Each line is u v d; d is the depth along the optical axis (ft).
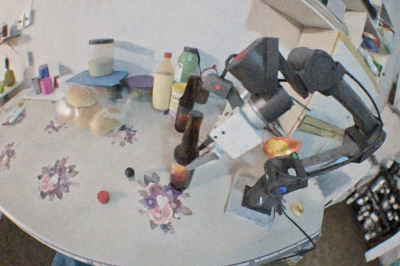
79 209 0.786
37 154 0.913
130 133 1.639
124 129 1.663
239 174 1.566
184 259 0.758
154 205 1.062
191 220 1.041
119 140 1.502
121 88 2.364
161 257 0.733
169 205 1.100
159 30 2.053
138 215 0.952
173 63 2.487
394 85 2.580
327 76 0.460
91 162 1.163
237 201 1.226
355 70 1.550
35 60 1.623
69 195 0.826
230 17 1.996
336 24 1.181
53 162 0.962
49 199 0.695
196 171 1.463
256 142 0.691
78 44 1.843
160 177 1.296
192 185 1.318
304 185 0.851
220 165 1.610
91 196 0.917
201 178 1.408
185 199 1.184
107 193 0.957
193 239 0.914
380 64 1.483
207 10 1.898
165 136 1.763
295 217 1.208
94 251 0.584
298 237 0.994
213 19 2.013
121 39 2.029
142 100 2.315
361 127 0.598
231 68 0.578
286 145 1.753
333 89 0.503
